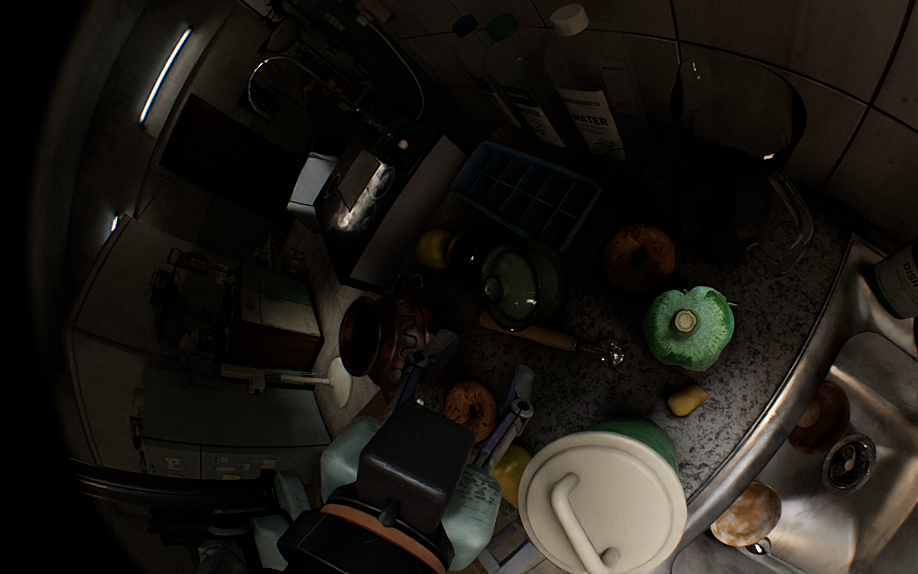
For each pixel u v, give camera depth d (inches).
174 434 25.32
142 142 50.04
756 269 11.60
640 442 7.26
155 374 29.52
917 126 4.54
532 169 18.08
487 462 3.76
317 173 47.75
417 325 13.46
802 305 10.14
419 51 27.73
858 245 9.38
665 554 5.37
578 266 15.52
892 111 5.09
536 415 13.66
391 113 25.98
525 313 13.03
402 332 13.00
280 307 72.06
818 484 10.59
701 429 10.38
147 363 29.25
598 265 15.07
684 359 7.25
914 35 2.81
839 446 10.89
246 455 38.88
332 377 68.34
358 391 65.81
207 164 83.70
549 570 33.54
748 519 11.49
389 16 21.58
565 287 14.19
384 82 57.58
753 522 11.14
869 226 9.35
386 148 23.38
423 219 23.11
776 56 7.36
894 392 8.97
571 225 16.39
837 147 8.22
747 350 10.70
